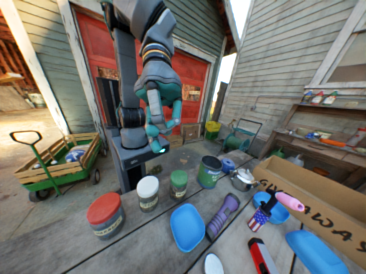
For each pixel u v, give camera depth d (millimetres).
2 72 3560
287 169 540
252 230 311
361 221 371
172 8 1518
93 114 1503
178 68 2059
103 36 1336
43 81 1140
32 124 2584
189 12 1660
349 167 1286
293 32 1568
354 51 1230
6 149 1595
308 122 1548
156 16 158
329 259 241
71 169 921
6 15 889
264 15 1848
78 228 275
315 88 1442
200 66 2318
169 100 187
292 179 527
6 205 898
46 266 213
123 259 233
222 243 277
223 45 2261
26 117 3038
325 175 1333
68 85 1267
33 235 254
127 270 219
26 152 1582
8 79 3277
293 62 1605
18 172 773
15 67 4043
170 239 274
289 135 1386
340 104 1297
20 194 996
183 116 2654
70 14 1059
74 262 222
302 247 264
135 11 150
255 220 298
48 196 1006
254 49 2050
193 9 1672
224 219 309
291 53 1614
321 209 308
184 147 2292
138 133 504
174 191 369
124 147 511
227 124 2811
